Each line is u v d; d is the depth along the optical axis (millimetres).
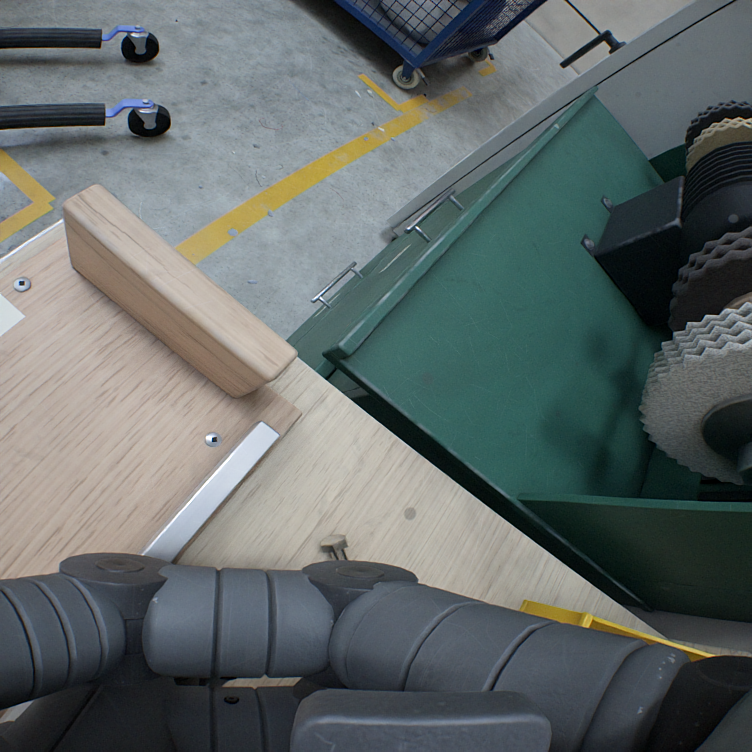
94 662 59
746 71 583
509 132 957
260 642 76
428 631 70
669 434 311
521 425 376
